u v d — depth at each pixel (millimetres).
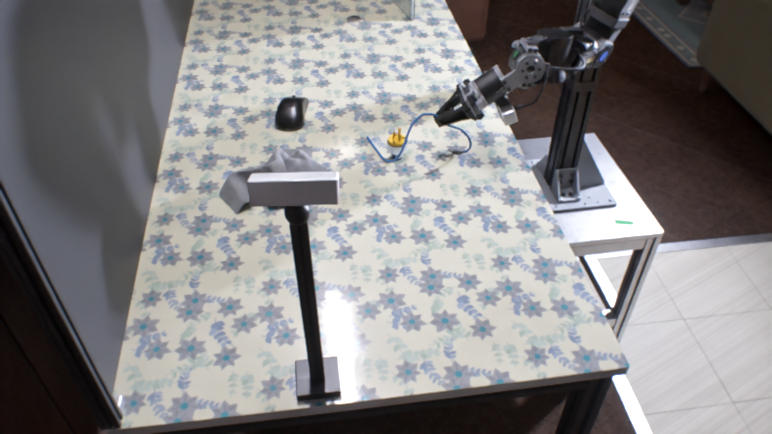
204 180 1206
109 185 929
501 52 3316
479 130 1329
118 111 1005
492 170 1227
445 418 1736
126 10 1101
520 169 1230
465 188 1186
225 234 1094
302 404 847
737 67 2651
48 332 682
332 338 929
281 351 912
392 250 1065
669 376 1833
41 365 1021
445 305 975
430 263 1042
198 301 982
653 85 3068
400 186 1191
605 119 2843
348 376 880
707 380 1822
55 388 1065
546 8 3730
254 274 1024
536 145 1875
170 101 1395
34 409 984
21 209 642
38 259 629
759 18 2481
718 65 2773
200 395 857
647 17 3632
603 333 934
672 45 3373
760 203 2410
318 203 643
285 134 1319
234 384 870
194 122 1354
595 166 1672
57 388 1073
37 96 704
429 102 1411
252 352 910
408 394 859
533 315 960
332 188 638
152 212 1137
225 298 986
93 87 896
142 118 1147
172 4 1508
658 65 3218
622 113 2880
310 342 803
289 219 662
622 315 1804
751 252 2212
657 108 2913
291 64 1542
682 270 2149
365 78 1491
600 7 1235
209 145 1291
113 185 947
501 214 1132
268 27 1696
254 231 1100
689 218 2346
